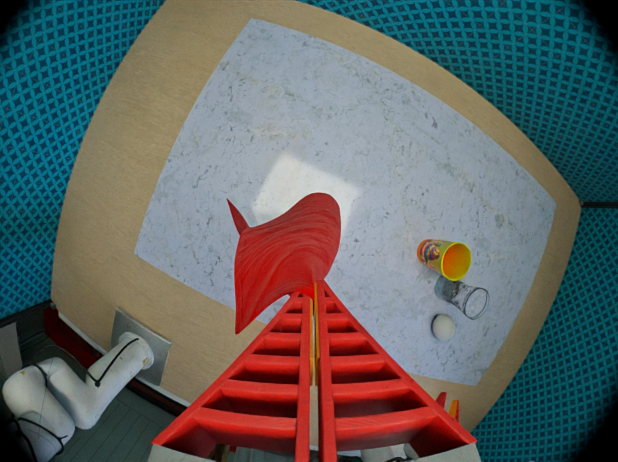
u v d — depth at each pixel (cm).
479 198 54.7
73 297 54.3
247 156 52.7
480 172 54.2
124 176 52.4
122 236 53.5
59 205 50.7
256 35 50.4
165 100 51.3
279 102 52.0
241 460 121.7
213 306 55.3
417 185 54.1
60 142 42.9
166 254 53.8
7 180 29.1
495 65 39.5
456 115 53.0
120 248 53.7
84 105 45.5
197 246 53.9
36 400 17.0
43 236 46.8
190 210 53.3
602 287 38.9
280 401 5.7
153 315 55.2
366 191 53.9
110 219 53.1
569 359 41.2
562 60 23.9
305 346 7.2
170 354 56.1
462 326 57.2
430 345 57.3
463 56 43.7
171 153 52.2
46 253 49.4
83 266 53.8
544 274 57.6
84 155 51.5
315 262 13.1
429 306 56.3
